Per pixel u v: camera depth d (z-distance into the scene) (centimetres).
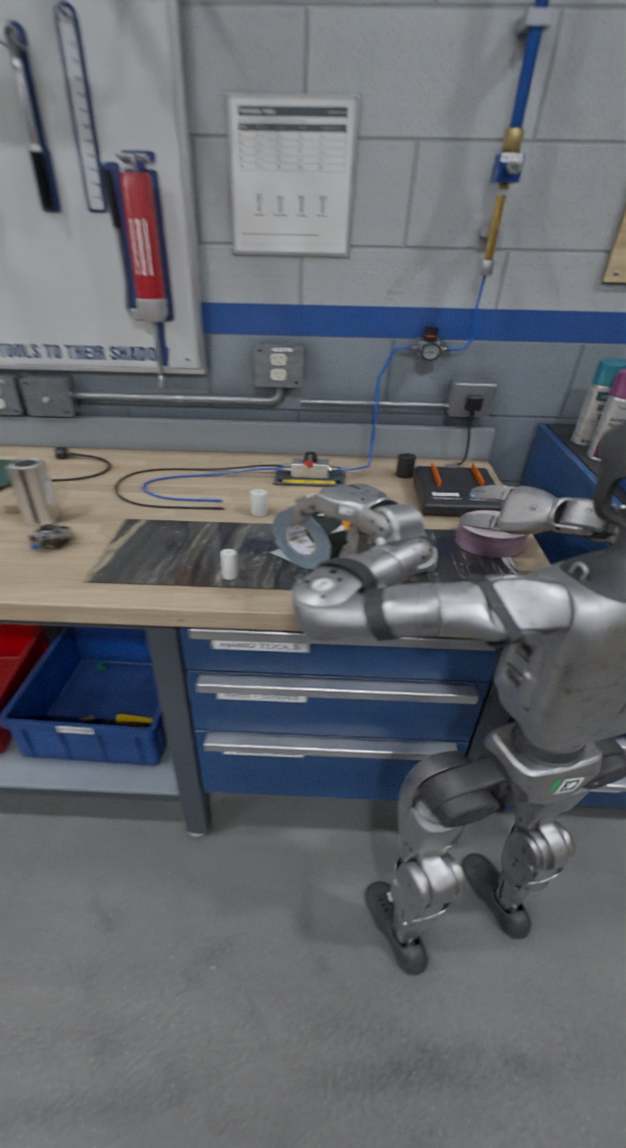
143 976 120.7
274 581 98.8
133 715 155.8
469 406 136.6
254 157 114.5
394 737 117.1
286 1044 111.3
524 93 101.9
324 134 111.8
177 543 109.4
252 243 124.0
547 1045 111.9
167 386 145.2
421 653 101.4
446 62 104.8
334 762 123.5
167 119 110.3
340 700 110.5
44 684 152.4
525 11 100.2
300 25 102.5
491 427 148.4
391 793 130.2
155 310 126.6
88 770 140.8
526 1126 102.0
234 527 115.2
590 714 70.7
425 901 102.5
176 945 125.9
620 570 61.3
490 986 120.3
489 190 116.6
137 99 108.6
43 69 106.5
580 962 124.4
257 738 117.4
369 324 133.8
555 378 139.8
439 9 100.5
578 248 122.4
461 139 111.7
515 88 106.7
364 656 102.5
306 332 135.5
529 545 111.6
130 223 116.6
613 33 101.5
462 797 84.7
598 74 105.0
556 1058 110.2
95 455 147.9
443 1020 115.1
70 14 101.2
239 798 157.4
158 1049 110.3
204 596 95.2
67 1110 102.6
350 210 119.5
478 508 119.7
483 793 85.5
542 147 111.9
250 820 151.8
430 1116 102.9
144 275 122.1
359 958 124.3
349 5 100.7
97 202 118.9
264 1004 116.9
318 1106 103.7
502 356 137.1
